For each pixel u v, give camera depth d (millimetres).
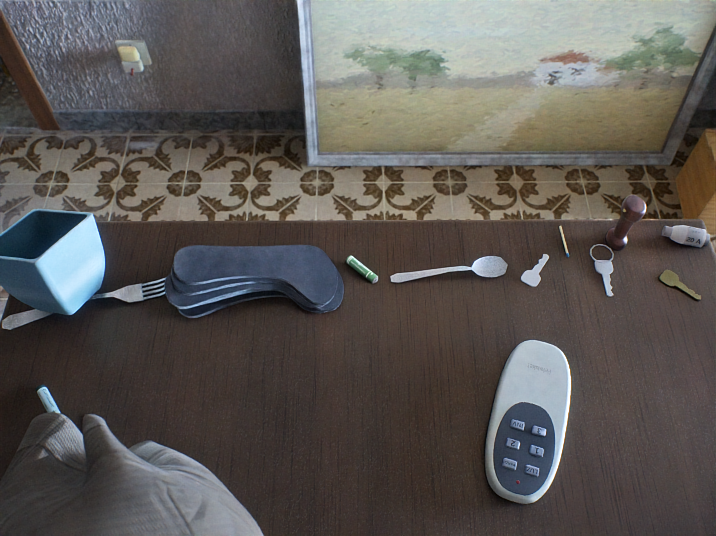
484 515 635
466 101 1921
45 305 711
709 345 731
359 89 1889
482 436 677
